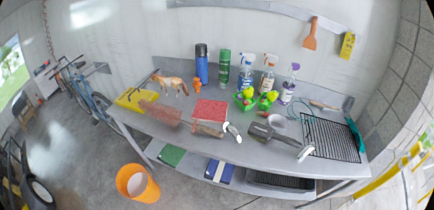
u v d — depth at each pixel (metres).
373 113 0.507
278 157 0.486
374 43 0.357
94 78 1.609
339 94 0.656
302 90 0.757
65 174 0.882
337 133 0.540
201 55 0.724
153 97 0.720
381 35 0.292
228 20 0.673
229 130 0.544
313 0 0.431
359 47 0.439
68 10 0.859
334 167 0.409
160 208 0.939
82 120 1.656
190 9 0.685
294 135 0.567
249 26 0.658
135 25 0.847
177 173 1.239
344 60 0.538
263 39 0.679
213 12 0.665
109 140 1.450
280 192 0.812
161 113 0.567
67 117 1.657
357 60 0.489
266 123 0.581
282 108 0.713
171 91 0.814
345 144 0.477
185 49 0.876
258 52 0.738
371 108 0.535
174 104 0.723
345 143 0.495
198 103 0.722
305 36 0.574
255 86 0.864
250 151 0.514
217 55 0.836
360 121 0.650
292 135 0.568
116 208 0.832
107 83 1.526
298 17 0.517
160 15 0.753
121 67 1.213
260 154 0.502
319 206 0.848
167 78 0.698
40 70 1.678
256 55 0.753
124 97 0.716
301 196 0.755
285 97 0.692
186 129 0.596
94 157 1.213
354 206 0.665
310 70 0.678
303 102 0.750
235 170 0.982
